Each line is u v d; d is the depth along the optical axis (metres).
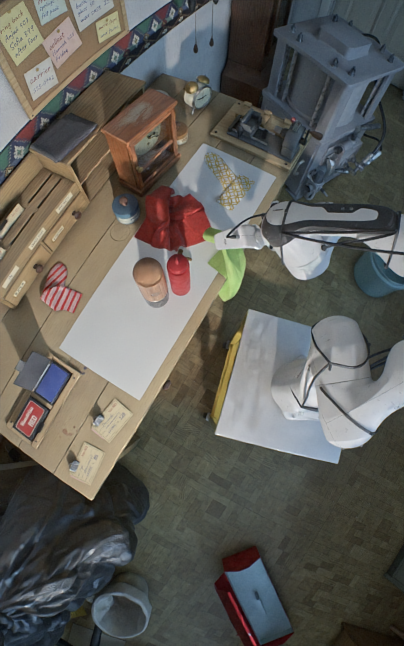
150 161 0.922
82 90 0.876
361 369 0.564
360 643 1.127
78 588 0.755
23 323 0.939
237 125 1.056
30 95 0.713
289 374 0.834
